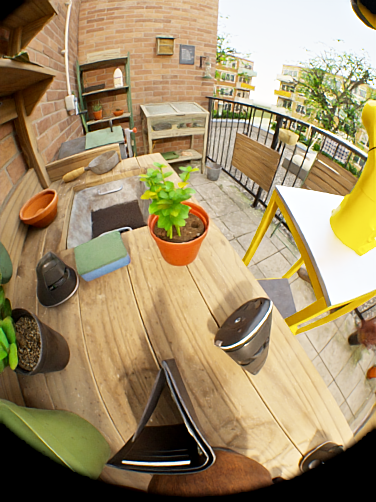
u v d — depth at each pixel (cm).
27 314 12.9
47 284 18.4
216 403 12.8
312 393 11.0
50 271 18.6
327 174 89.8
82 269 23.1
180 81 165.4
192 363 17.2
